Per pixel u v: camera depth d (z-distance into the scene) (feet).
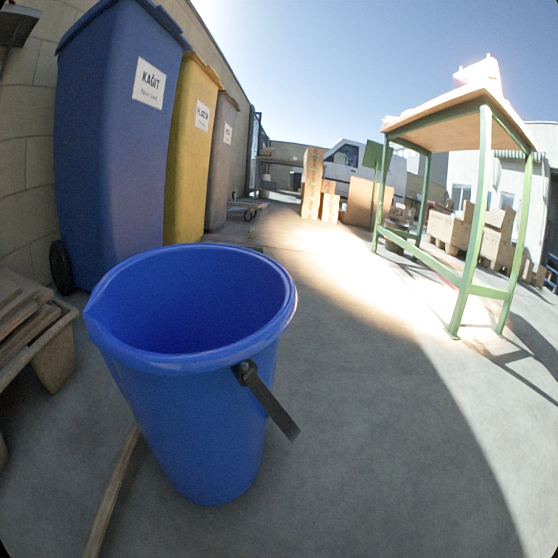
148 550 0.479
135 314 0.897
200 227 4.443
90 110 1.289
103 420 0.941
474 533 0.422
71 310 1.078
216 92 3.861
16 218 1.144
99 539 0.339
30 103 0.903
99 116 1.323
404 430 1.222
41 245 1.748
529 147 1.356
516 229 13.863
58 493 0.385
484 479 0.675
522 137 1.365
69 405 0.870
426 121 2.946
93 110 1.293
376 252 5.846
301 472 1.015
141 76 1.640
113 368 0.564
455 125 2.647
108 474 0.687
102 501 0.481
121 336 0.755
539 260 10.059
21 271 1.330
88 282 1.926
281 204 14.269
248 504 0.830
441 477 0.842
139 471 0.797
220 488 0.732
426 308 2.997
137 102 1.728
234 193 7.317
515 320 2.758
